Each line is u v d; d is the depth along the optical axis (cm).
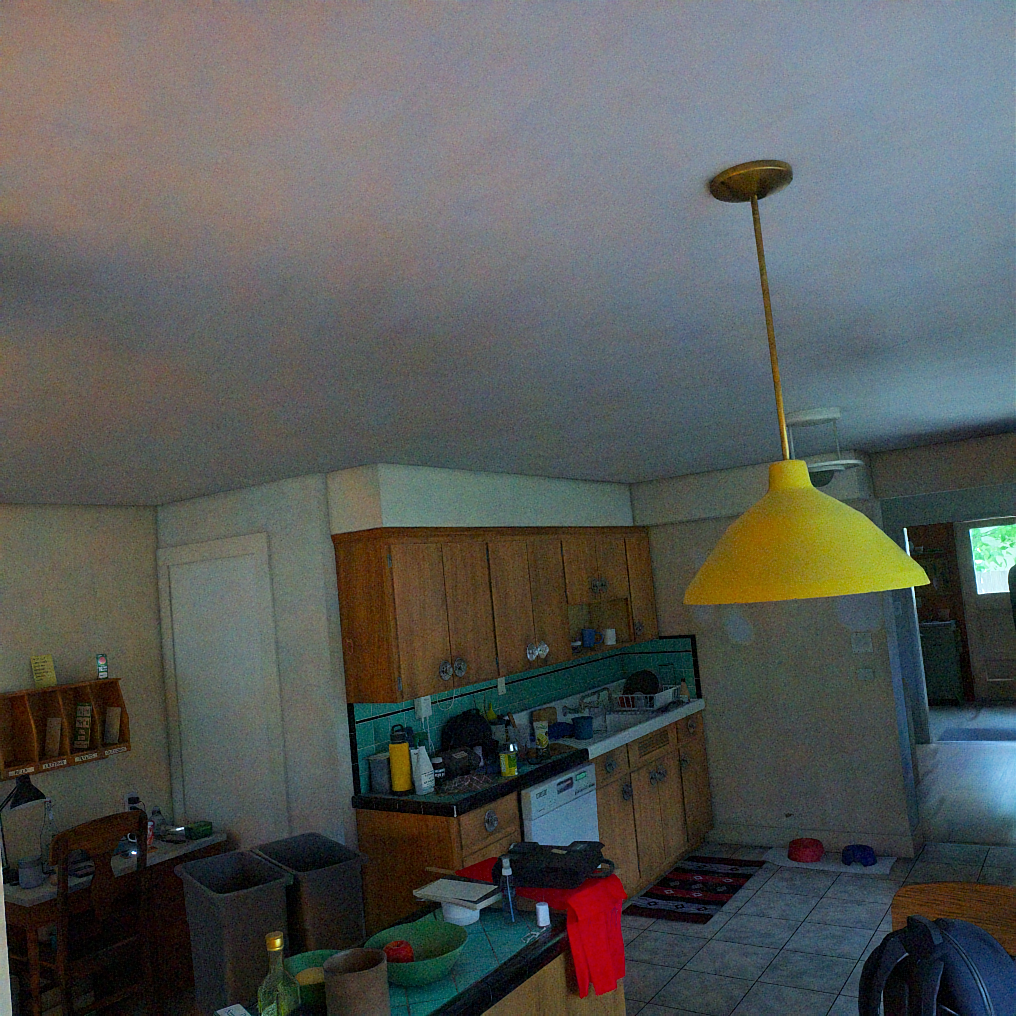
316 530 398.3
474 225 141.2
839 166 131.2
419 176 122.5
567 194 132.8
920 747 779.1
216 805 433.9
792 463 126.6
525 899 236.4
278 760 407.6
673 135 117.3
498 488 460.2
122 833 367.2
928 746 779.7
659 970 396.0
